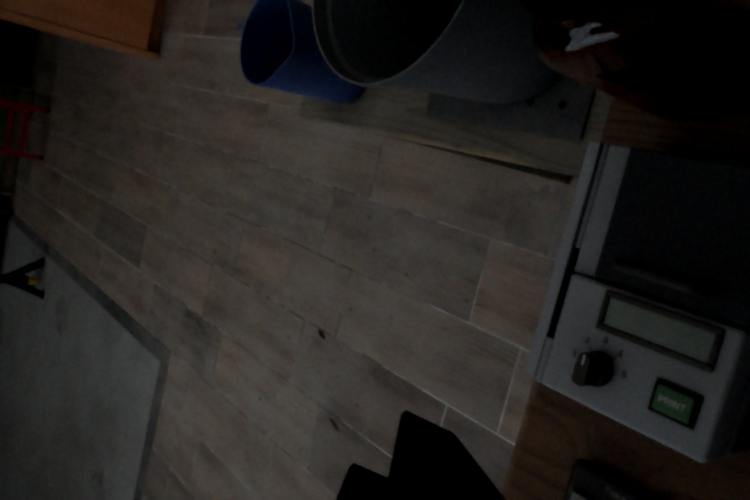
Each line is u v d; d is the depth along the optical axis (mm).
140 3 2893
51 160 4030
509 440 1490
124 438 2963
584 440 540
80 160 3661
